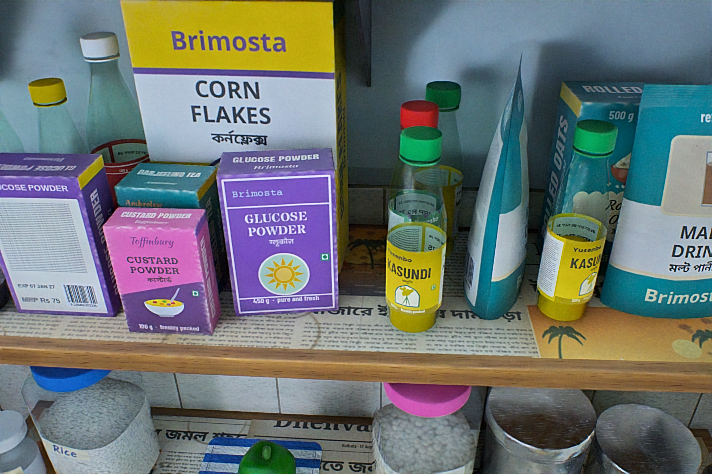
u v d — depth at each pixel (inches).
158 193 21.79
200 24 21.17
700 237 21.45
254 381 35.11
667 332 22.44
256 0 20.62
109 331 22.67
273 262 22.34
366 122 27.06
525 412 27.86
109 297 22.91
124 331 22.67
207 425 35.52
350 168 28.25
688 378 20.66
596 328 22.68
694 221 21.22
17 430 30.06
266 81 21.98
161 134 23.54
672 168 20.60
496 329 22.67
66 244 21.80
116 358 21.80
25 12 25.43
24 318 23.31
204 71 22.05
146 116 23.22
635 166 20.97
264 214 21.28
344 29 22.95
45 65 26.58
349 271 25.95
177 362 21.71
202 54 21.73
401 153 19.46
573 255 21.24
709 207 20.98
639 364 21.04
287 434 34.95
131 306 21.98
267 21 20.84
